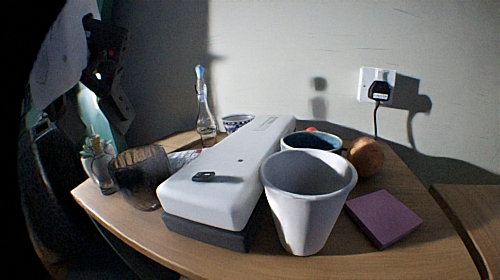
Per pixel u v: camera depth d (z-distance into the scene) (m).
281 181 0.168
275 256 0.151
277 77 0.432
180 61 0.451
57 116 0.071
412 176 0.276
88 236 0.670
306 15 0.347
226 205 0.127
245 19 0.373
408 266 0.127
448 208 0.201
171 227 0.162
